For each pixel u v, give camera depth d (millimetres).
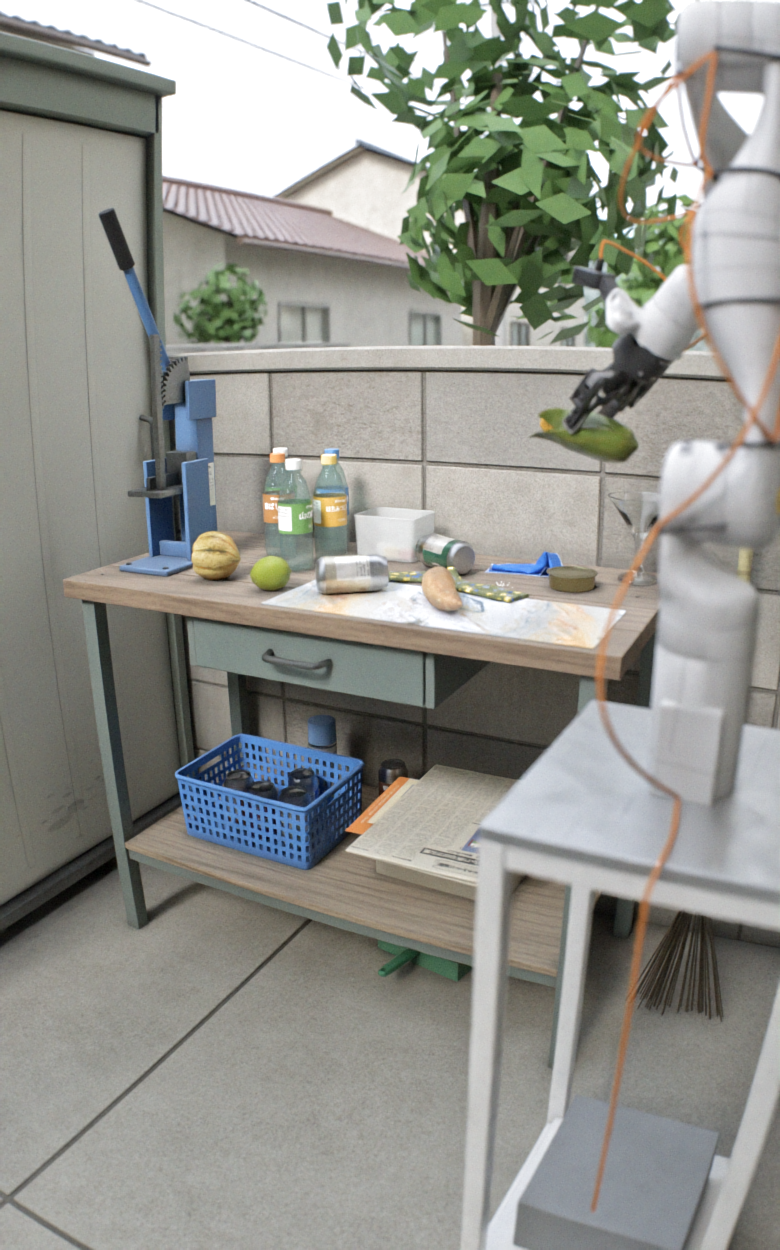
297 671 1554
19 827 1925
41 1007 1677
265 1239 1176
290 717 2270
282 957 1882
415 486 1950
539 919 1628
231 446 2136
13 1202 1200
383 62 3381
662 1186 999
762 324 706
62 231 1806
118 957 1858
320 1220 1216
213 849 1876
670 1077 1496
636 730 992
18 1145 1317
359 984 1796
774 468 733
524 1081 1513
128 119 1861
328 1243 1173
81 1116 1400
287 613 1506
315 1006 1727
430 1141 1380
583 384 1128
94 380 1975
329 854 1863
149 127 1927
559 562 1727
